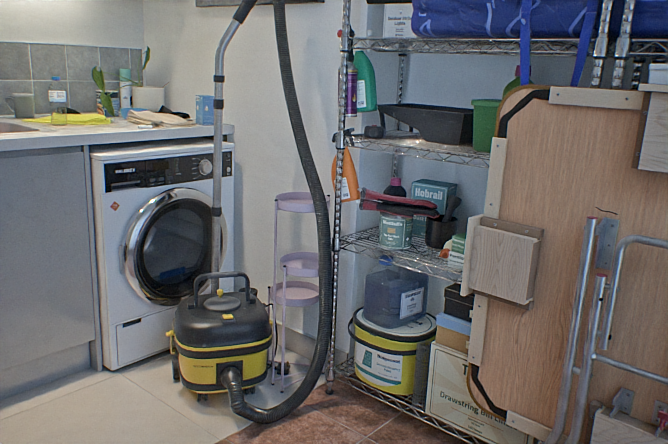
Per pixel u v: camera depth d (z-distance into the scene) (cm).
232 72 251.9
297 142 207.8
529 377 164.6
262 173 250.2
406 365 202.3
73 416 203.9
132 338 234.2
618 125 139.2
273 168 245.4
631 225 140.6
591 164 144.7
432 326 208.1
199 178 242.5
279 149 241.3
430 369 191.9
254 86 244.6
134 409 209.2
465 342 182.4
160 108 264.5
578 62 147.2
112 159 213.4
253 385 216.0
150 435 195.4
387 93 220.2
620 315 145.5
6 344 204.1
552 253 154.7
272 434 198.5
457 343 184.3
